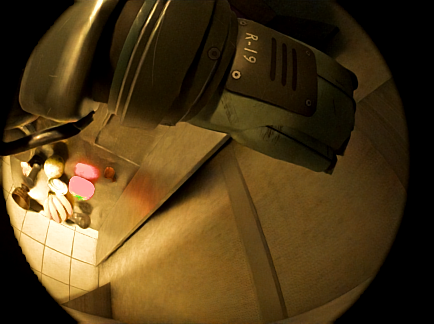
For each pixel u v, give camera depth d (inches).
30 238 19.07
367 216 4.31
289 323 3.42
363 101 3.68
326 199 6.02
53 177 17.04
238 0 11.16
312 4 10.47
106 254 21.23
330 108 2.61
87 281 23.39
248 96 2.45
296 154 2.95
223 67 1.99
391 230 3.19
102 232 27.44
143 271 14.07
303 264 5.54
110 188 23.54
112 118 17.05
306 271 5.28
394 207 3.42
